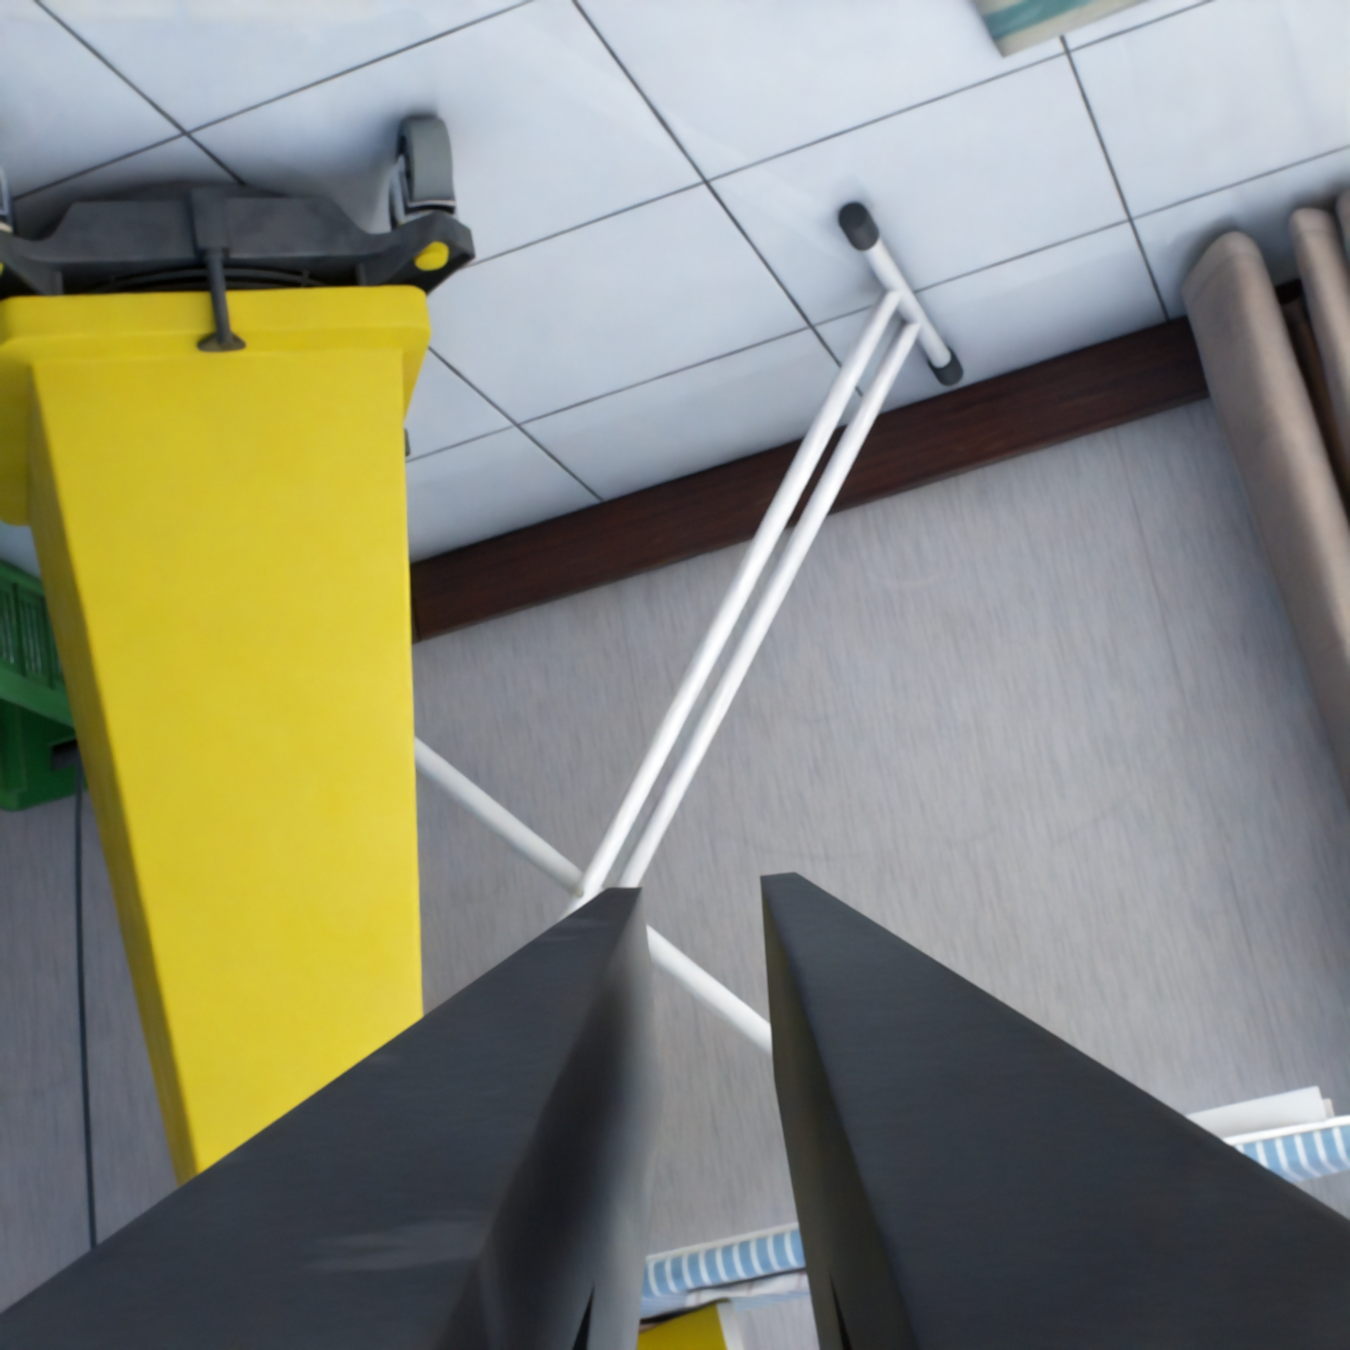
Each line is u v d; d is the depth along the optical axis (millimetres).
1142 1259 65
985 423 2350
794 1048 91
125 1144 2496
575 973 90
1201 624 2244
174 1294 68
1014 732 2280
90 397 1683
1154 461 2298
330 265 1754
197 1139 1574
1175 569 2266
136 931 1668
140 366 1699
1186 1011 2163
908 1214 69
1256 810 2186
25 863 2622
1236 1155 70
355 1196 73
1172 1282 64
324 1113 79
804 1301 2217
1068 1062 78
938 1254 66
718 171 1904
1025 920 2233
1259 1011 2142
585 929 95
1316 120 2005
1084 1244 66
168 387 1701
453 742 2481
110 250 1695
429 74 1708
